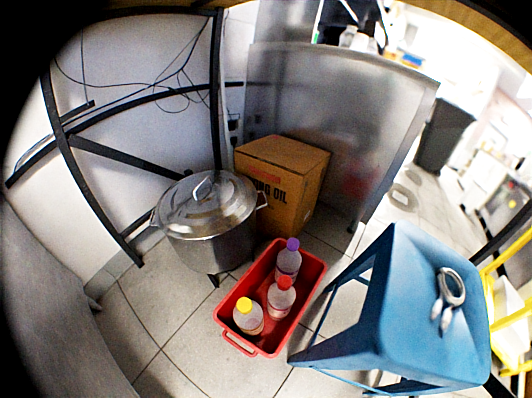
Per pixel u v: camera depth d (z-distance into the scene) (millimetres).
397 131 474
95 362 155
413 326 172
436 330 171
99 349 200
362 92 443
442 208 1466
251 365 457
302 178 502
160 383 328
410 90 358
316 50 393
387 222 1059
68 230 239
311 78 481
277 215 663
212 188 435
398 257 241
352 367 225
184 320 493
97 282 393
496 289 633
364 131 536
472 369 131
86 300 277
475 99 2168
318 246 823
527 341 329
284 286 384
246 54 484
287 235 716
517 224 230
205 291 581
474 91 2035
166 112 405
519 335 358
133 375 303
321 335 565
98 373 139
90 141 196
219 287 602
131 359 335
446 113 1452
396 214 1148
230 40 377
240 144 852
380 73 368
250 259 710
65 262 241
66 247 240
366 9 387
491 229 1282
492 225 1280
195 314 518
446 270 228
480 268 998
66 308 160
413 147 3257
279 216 662
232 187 457
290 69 483
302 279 687
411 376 172
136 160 369
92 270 365
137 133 355
